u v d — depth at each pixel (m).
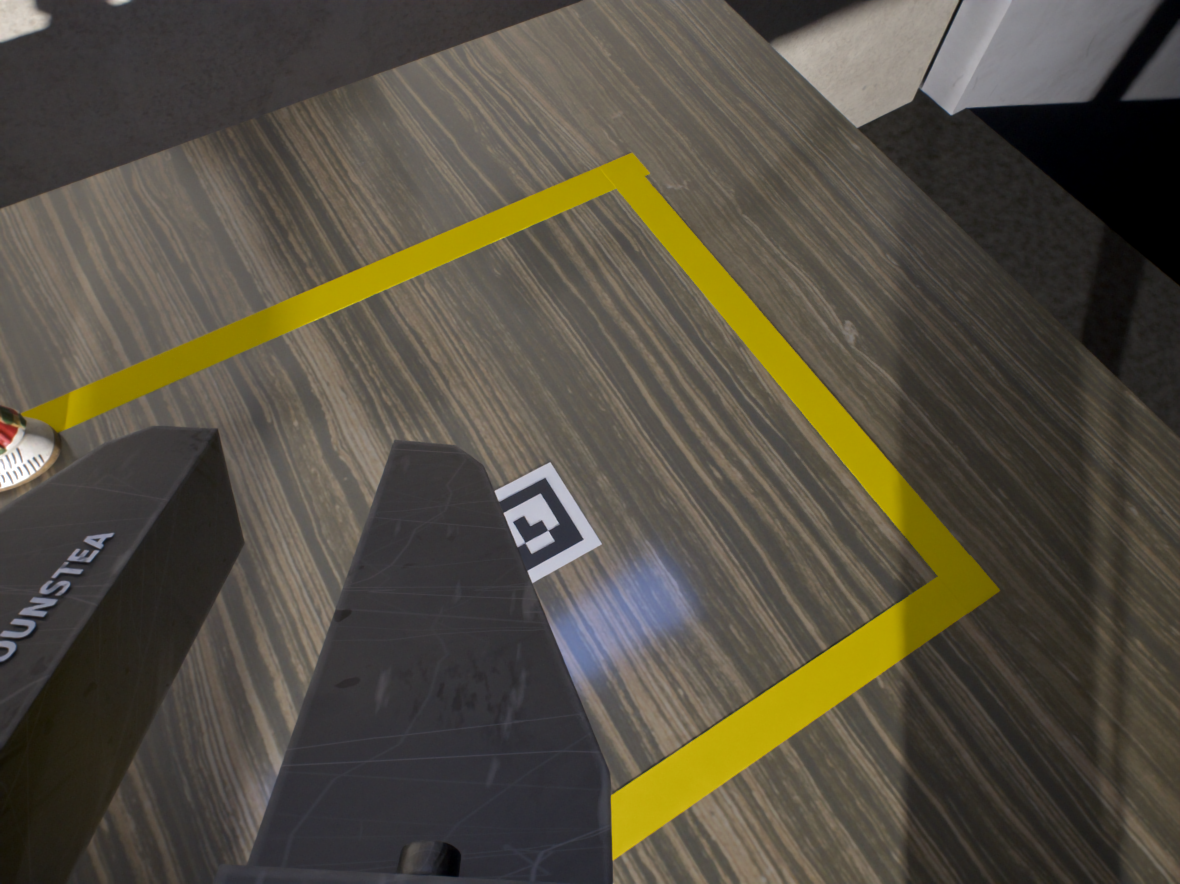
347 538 0.514
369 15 0.936
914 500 0.540
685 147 0.685
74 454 0.535
